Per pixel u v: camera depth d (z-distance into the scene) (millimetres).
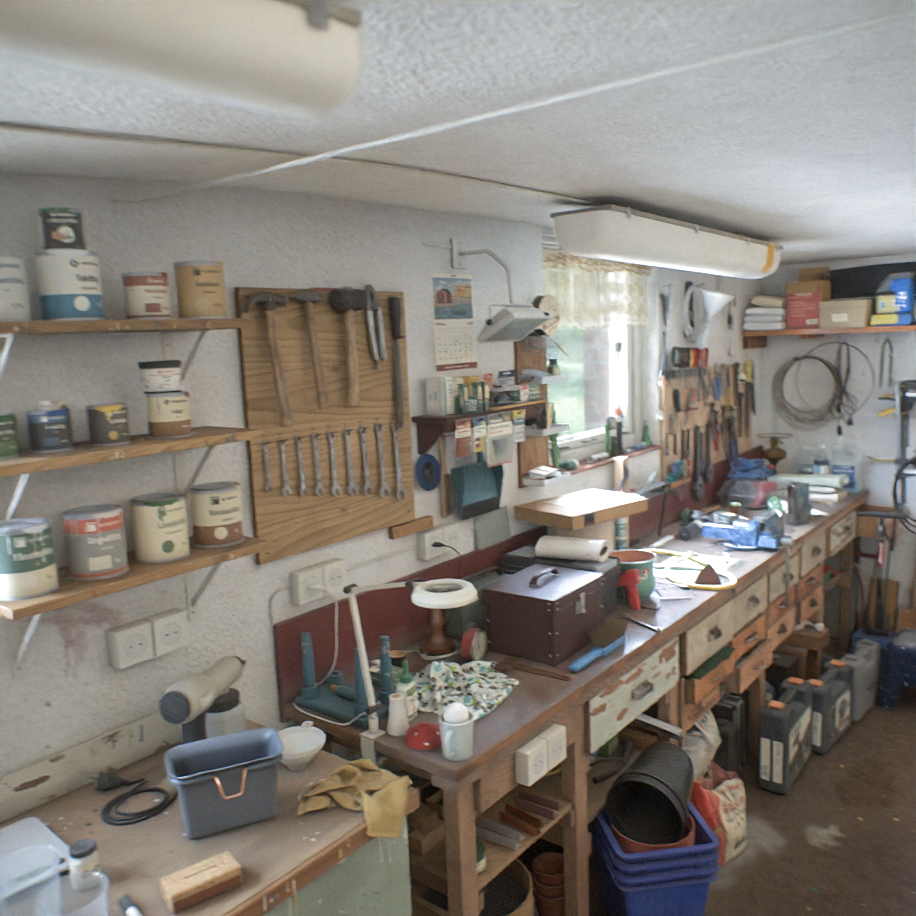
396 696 1978
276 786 1598
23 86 1020
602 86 1072
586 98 1316
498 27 924
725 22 951
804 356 4524
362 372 2307
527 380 2828
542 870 2601
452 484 2622
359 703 2030
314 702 2124
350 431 2271
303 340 2137
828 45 1062
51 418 1550
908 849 2853
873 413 4498
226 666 1862
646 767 2396
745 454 4673
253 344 2016
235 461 2025
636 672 2486
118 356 1775
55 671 1710
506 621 2417
